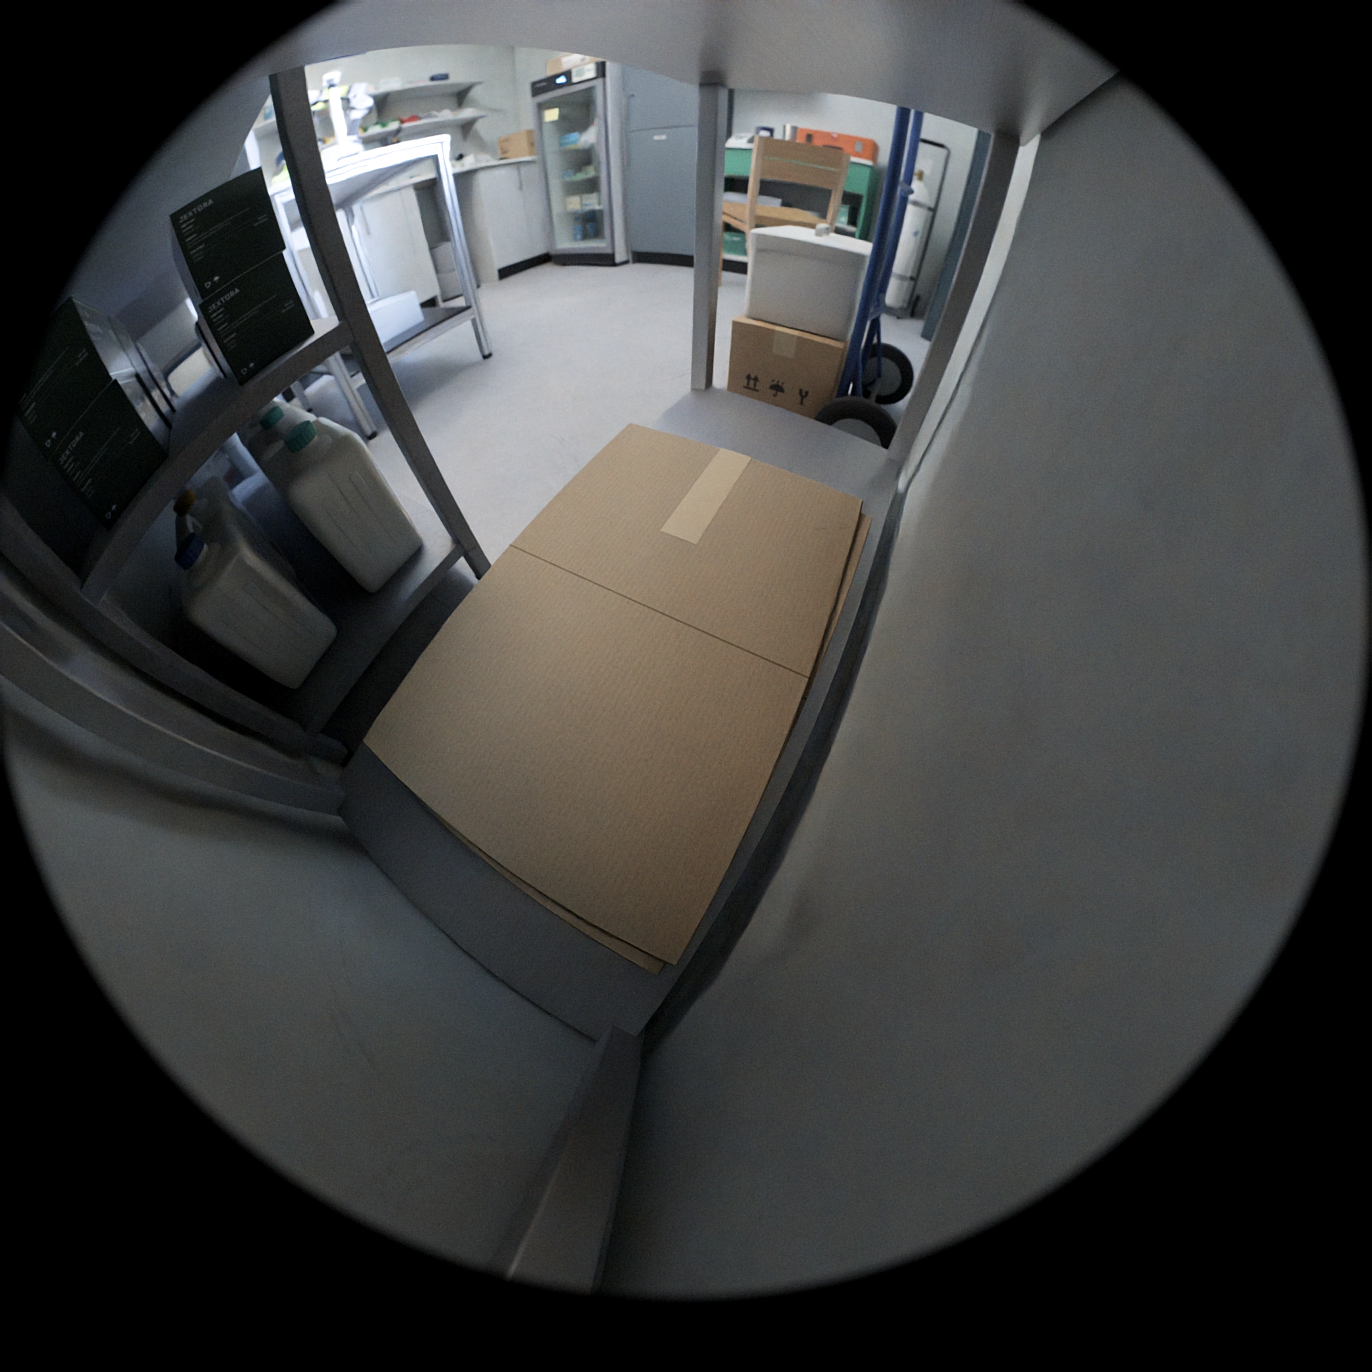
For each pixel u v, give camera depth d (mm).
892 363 910
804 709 402
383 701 558
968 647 203
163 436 172
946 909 103
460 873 304
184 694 216
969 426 356
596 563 448
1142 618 72
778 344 714
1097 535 106
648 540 466
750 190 1035
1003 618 172
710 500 502
